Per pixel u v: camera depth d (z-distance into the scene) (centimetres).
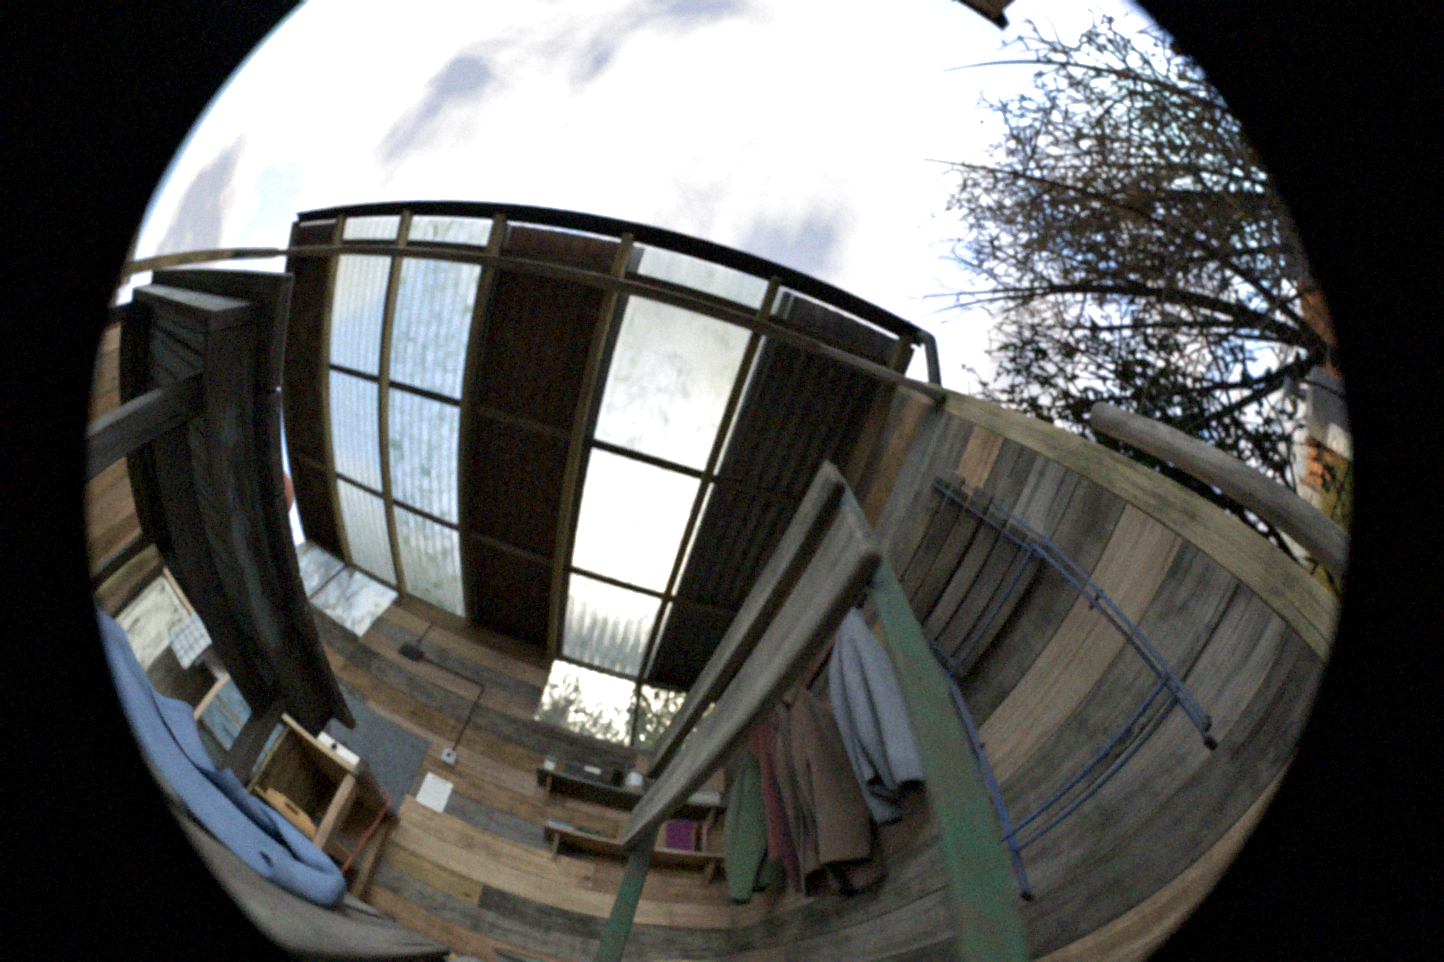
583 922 93.3
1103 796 27.8
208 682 57.8
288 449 174.2
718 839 157.7
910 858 59.7
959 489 84.8
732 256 148.2
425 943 7.5
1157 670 24.6
